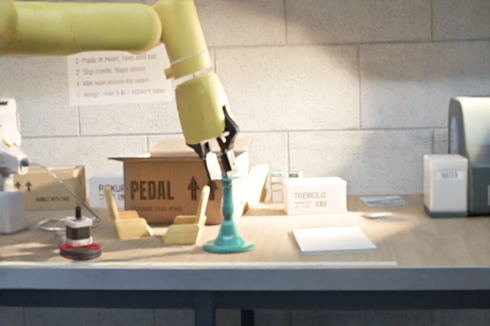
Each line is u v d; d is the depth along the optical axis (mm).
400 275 1219
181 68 1336
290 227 1583
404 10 1933
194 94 1347
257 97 2006
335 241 1397
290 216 1710
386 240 1424
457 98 1781
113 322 2124
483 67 1921
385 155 1977
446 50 1929
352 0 1948
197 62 1334
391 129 1968
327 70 1975
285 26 1977
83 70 2057
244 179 1760
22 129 2101
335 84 1976
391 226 1555
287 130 2004
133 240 1504
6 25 1206
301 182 1739
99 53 2046
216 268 1258
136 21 1258
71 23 1264
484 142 1666
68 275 1294
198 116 1356
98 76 2053
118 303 1328
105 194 1563
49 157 2099
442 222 1577
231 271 1255
